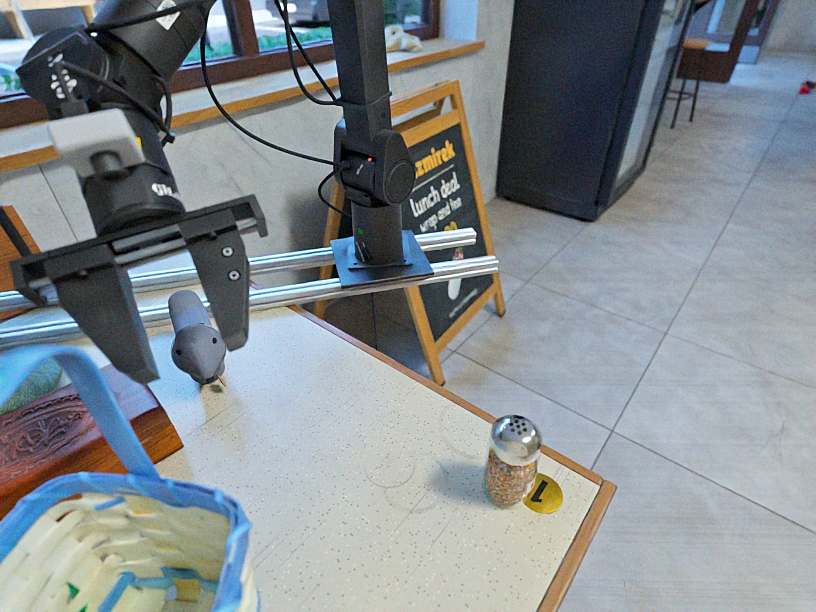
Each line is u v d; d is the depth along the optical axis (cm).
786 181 277.0
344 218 143.2
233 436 45.1
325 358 53.7
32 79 31.0
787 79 491.9
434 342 145.1
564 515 38.0
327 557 35.8
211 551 30.2
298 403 48.3
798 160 303.9
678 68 496.3
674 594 100.5
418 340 169.0
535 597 33.2
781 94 442.1
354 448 43.7
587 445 131.4
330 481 41.0
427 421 46.0
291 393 49.4
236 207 31.7
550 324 174.7
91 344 56.5
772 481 121.3
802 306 180.1
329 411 47.3
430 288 141.3
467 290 158.0
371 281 61.6
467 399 146.0
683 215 244.3
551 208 246.3
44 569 28.2
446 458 42.6
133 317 27.8
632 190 271.3
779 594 100.0
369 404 48.0
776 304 181.5
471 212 156.3
